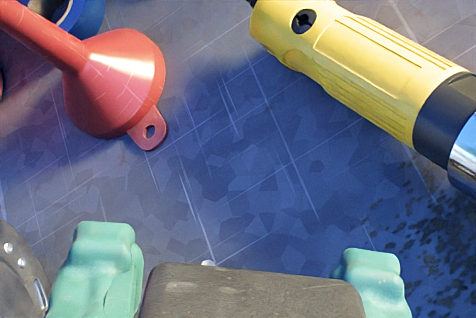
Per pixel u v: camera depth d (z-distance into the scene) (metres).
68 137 0.476
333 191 0.372
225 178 0.406
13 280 0.364
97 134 0.452
